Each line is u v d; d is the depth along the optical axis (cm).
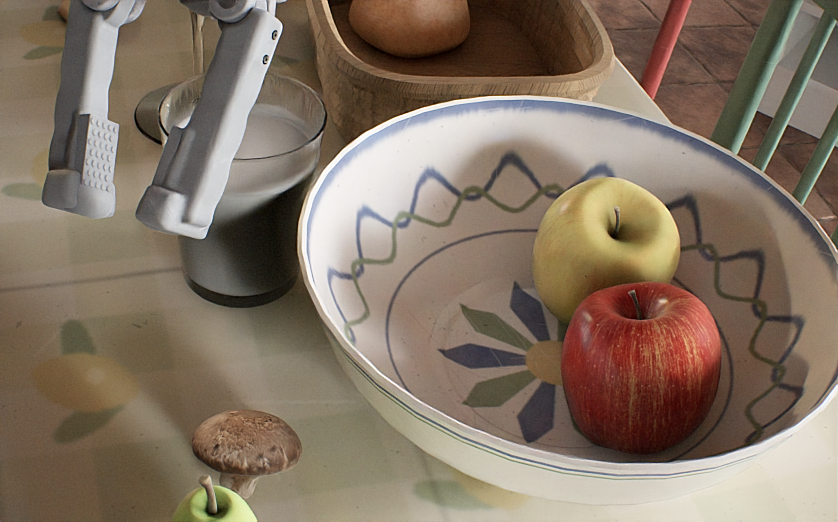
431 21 77.9
